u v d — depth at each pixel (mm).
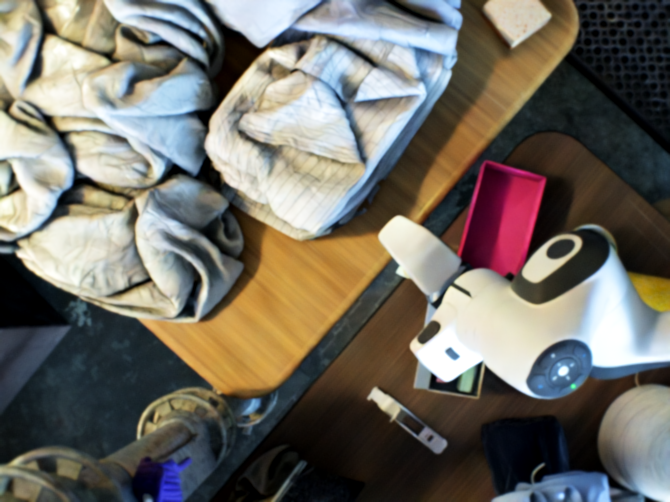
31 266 1200
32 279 2055
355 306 2034
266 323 1266
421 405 1284
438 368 969
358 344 1291
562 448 1224
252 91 1215
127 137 1173
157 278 1201
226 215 1267
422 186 1274
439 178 1275
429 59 1214
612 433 1198
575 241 883
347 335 2030
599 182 1299
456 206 2044
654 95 2051
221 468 2016
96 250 1182
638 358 905
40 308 1926
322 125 1201
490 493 1273
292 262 1271
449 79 1284
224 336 1266
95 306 2047
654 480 1093
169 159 1214
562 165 1302
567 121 2051
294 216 1182
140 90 1145
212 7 1218
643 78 2054
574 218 1297
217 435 1182
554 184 1300
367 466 1279
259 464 1209
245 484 1234
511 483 1207
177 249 1188
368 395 1286
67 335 2044
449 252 986
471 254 1292
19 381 1980
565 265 861
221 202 1235
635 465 1112
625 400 1232
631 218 1295
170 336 1268
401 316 1293
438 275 990
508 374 860
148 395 2031
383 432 1282
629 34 2062
